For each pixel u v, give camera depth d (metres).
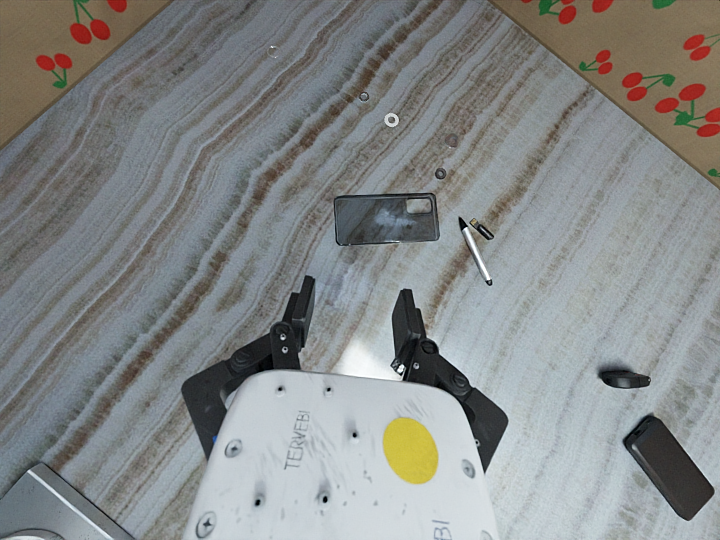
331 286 0.371
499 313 0.387
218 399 0.107
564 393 0.383
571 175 0.421
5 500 0.299
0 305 0.334
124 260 0.352
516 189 0.411
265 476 0.076
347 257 0.378
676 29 0.341
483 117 0.420
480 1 0.442
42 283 0.341
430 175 0.402
